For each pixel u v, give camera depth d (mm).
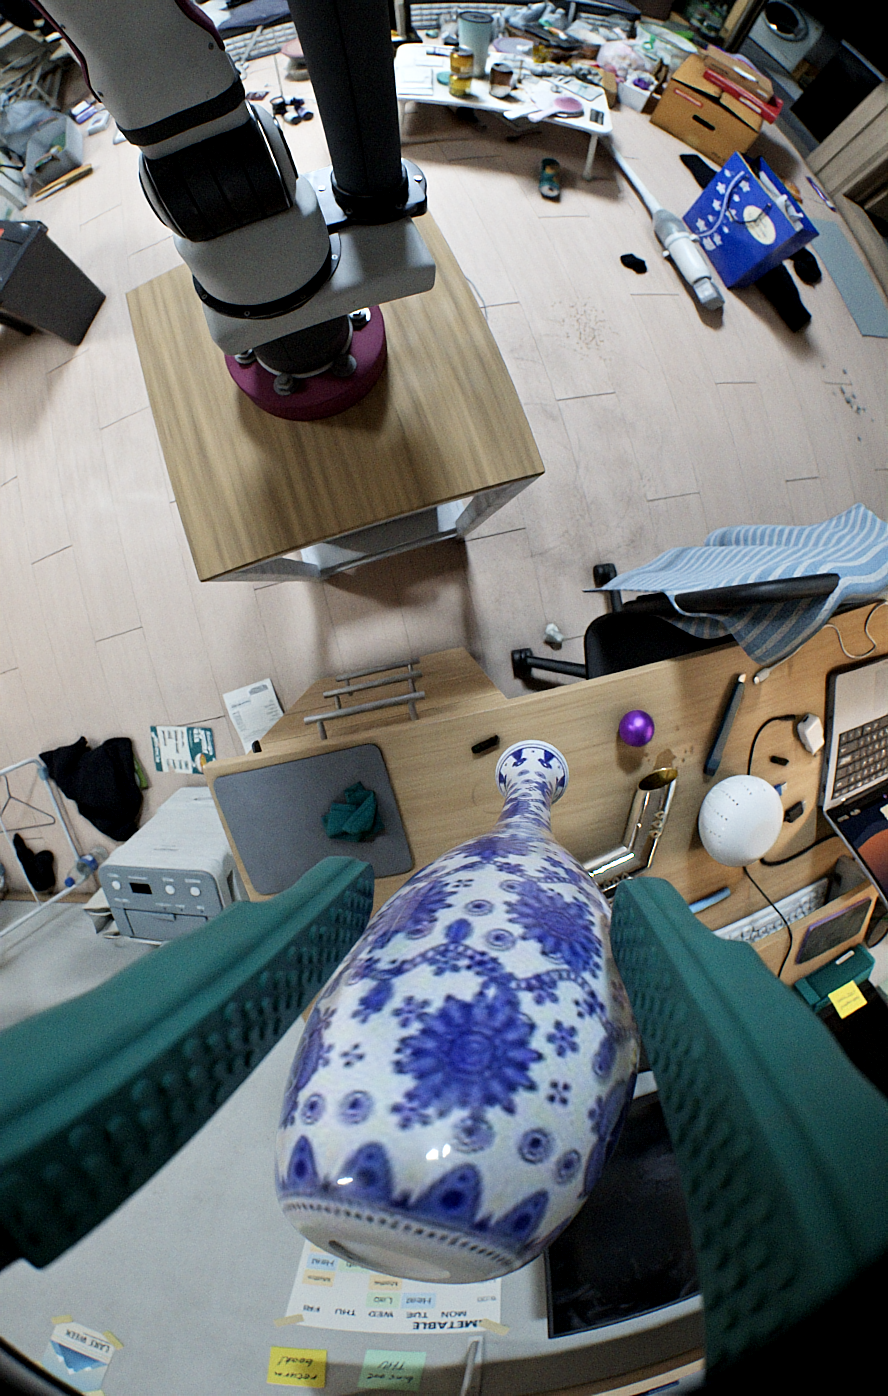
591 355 1062
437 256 427
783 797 504
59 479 1312
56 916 1440
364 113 167
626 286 996
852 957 394
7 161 954
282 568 782
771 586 330
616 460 1109
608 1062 59
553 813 552
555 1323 122
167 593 1329
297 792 583
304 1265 312
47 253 847
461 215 1019
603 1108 52
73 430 1279
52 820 1538
